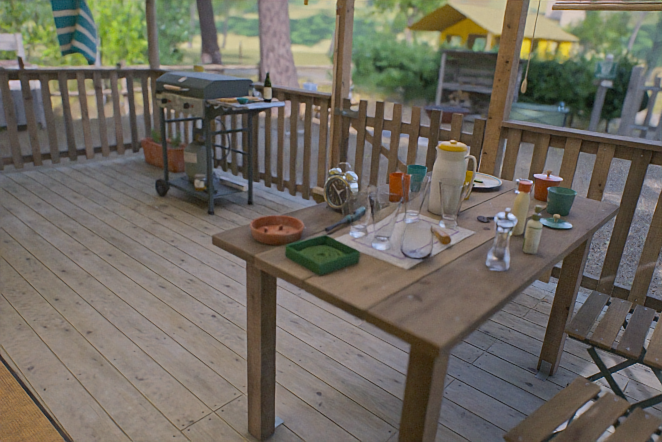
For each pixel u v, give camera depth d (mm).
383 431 1742
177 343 2178
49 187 4145
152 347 2132
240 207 3916
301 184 3973
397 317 1037
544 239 1510
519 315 2551
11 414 1709
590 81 8542
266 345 1546
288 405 1841
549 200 1738
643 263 2403
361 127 3392
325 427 1746
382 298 1110
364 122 3365
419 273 1241
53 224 3392
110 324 2281
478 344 2283
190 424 1727
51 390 1848
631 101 7777
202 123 4169
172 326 2292
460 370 2093
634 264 3254
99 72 4659
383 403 1877
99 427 1690
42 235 3198
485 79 8934
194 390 1890
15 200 3799
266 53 8413
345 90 3458
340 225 1532
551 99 9186
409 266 1268
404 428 1182
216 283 2709
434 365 1075
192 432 1692
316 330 2324
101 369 1978
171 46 9187
